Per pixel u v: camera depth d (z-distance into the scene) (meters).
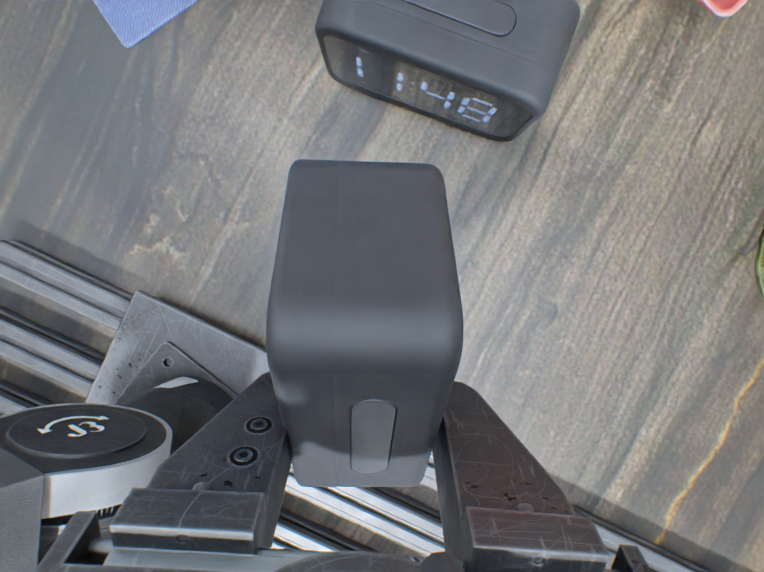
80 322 0.334
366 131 0.324
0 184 0.325
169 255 0.331
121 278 0.332
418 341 0.136
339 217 0.157
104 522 0.172
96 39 0.318
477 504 0.147
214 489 0.144
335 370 0.139
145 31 0.316
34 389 0.338
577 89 0.323
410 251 0.150
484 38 0.236
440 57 0.236
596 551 0.128
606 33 0.320
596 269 0.334
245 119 0.323
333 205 0.160
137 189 0.326
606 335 0.338
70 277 0.311
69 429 0.186
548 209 0.330
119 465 0.170
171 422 0.244
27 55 0.318
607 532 0.329
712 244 0.333
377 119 0.324
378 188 0.167
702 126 0.326
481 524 0.132
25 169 0.325
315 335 0.134
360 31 0.235
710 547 0.352
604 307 0.336
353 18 0.234
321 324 0.135
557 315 0.336
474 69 0.237
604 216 0.331
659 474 0.347
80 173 0.325
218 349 0.310
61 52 0.318
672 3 0.319
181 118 0.323
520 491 0.154
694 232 0.332
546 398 0.342
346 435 0.172
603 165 0.327
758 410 0.344
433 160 0.326
